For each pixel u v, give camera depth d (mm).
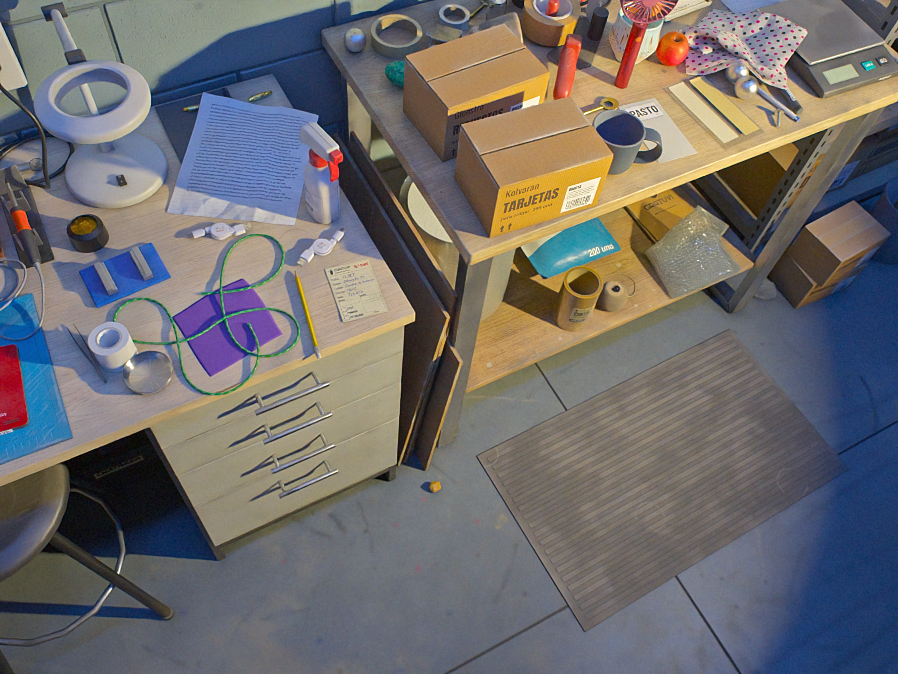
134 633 1721
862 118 1673
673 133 1449
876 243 2180
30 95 1353
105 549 1811
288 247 1332
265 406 1259
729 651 1799
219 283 1283
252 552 1833
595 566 1875
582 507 1949
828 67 1542
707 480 2015
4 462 1096
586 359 2182
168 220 1343
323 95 1667
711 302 2319
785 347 2255
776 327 2290
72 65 1052
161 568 1798
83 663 1682
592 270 1884
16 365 1163
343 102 1647
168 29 1380
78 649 1696
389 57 1500
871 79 1551
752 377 2189
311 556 1839
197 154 1420
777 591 1881
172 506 1875
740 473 2031
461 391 1779
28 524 1275
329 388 1377
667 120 1467
